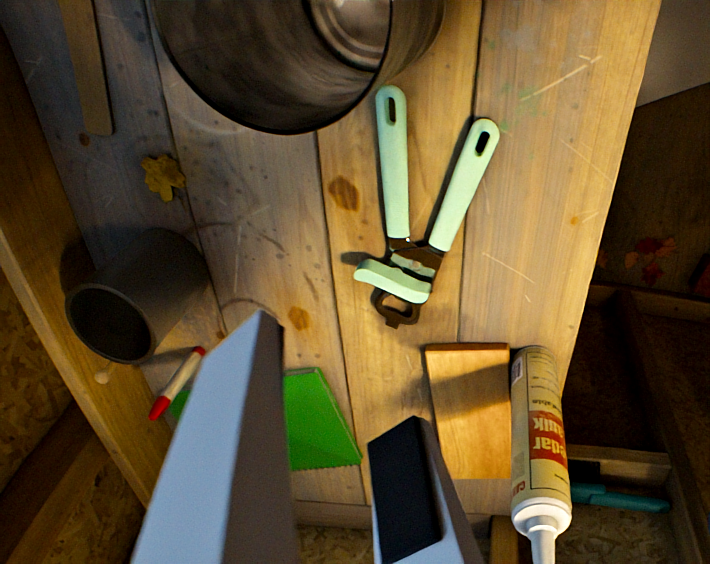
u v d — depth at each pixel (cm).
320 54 29.0
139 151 34.6
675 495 84.9
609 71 32.5
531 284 45.9
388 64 19.1
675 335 131.0
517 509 38.3
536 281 45.6
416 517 10.1
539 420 43.3
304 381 52.5
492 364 50.8
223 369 7.3
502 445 60.0
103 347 37.5
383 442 11.3
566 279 45.5
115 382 47.8
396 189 37.2
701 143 105.3
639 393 107.5
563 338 50.6
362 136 35.5
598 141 36.3
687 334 132.5
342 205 39.6
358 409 57.4
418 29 22.3
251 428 6.1
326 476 66.4
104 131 32.6
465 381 52.4
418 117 34.7
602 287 130.0
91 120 31.8
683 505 81.5
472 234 42.0
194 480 6.0
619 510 86.8
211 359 7.9
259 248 42.0
